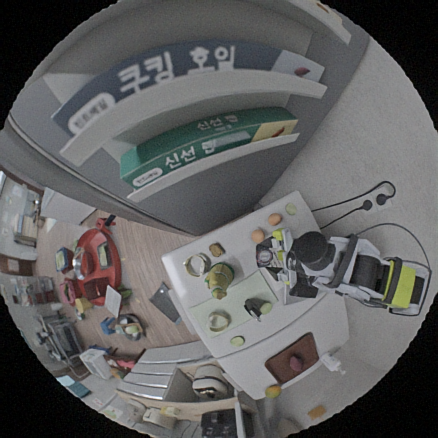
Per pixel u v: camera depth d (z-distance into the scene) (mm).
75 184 113
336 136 250
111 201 204
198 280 334
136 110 59
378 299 53
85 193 140
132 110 57
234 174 370
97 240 1272
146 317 1004
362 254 98
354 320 268
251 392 157
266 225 381
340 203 326
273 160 390
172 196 320
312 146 367
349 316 313
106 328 737
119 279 1096
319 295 298
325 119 252
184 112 126
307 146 390
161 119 120
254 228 379
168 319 1015
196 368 541
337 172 311
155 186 154
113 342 792
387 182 128
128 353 762
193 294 321
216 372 471
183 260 352
